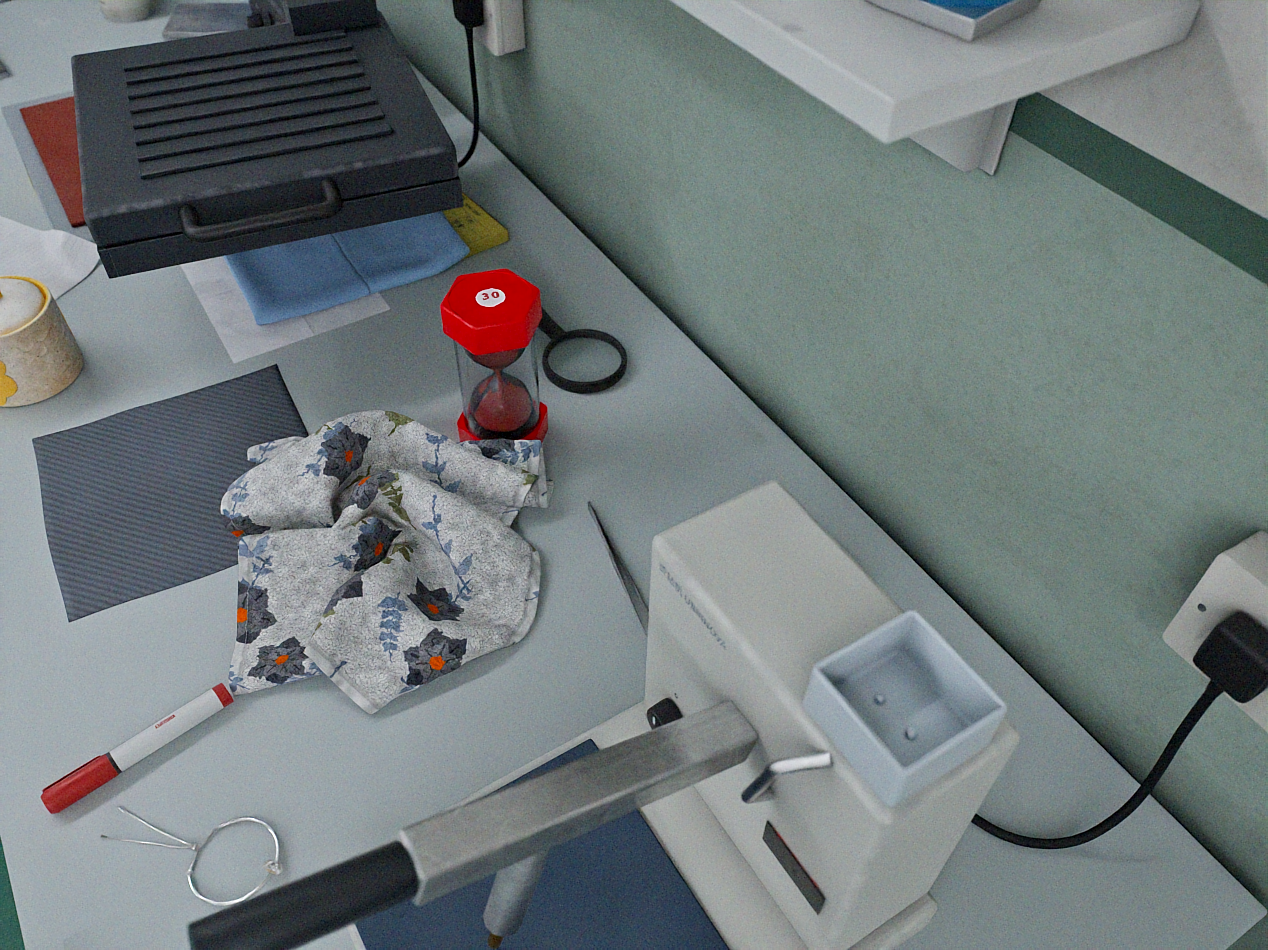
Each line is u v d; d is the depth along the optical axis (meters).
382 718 0.769
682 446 0.964
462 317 0.832
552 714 0.773
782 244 0.884
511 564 0.843
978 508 0.796
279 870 0.682
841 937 0.584
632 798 0.515
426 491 0.848
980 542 0.809
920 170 0.711
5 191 1.238
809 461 0.953
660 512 0.909
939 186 0.702
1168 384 0.606
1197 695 0.678
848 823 0.503
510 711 0.775
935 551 0.864
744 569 0.566
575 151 1.156
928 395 0.795
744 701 0.557
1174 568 0.654
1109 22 0.486
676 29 0.897
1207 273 0.558
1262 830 0.675
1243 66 0.500
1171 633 0.629
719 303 1.012
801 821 0.552
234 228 0.866
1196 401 0.594
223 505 0.861
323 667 0.760
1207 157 0.533
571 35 1.061
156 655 0.804
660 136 0.988
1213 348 0.572
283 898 0.427
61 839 0.704
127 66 1.026
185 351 1.046
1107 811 0.727
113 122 0.960
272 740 0.756
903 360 0.805
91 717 0.767
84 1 1.597
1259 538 0.583
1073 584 0.738
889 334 0.807
